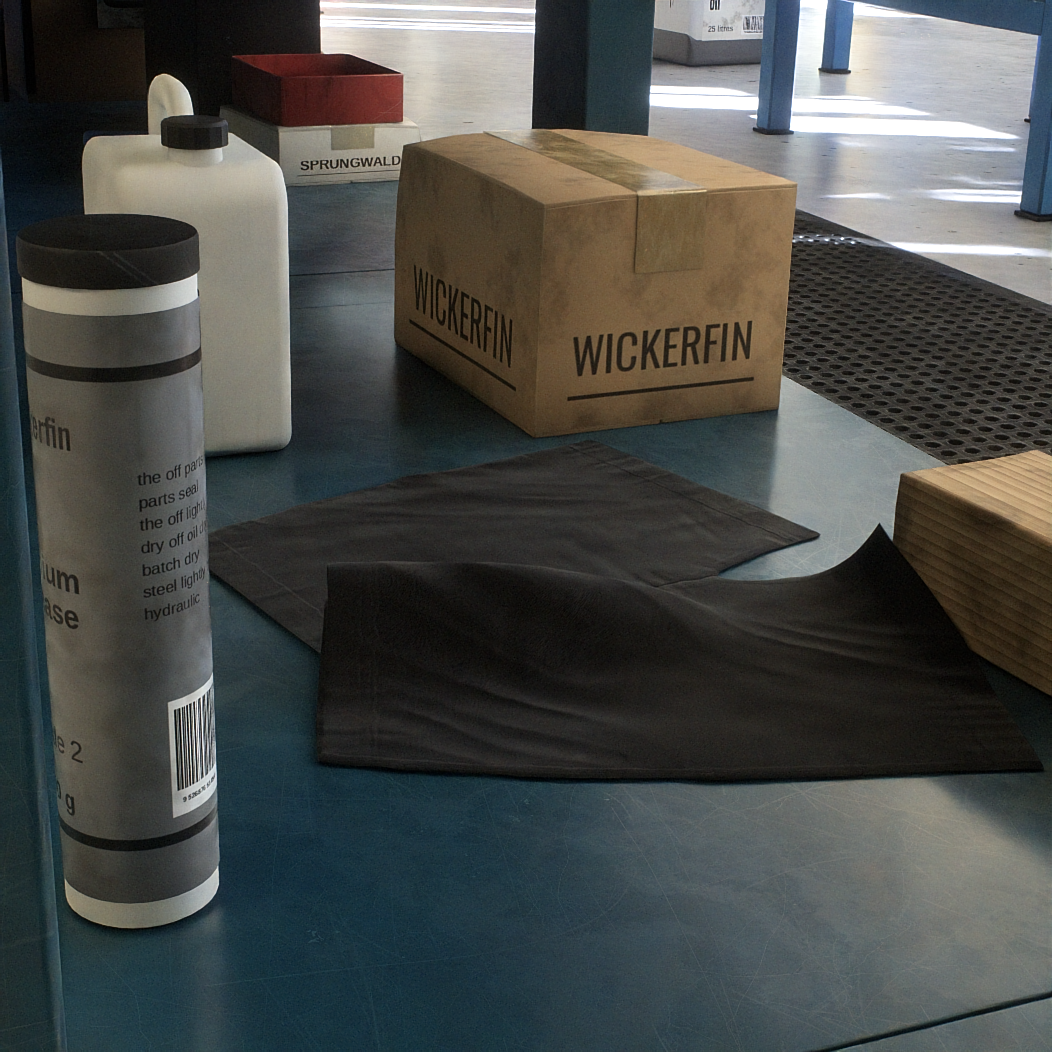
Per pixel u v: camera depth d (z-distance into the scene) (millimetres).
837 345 2357
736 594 903
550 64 1501
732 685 807
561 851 676
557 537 968
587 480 1055
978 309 2548
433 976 600
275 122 1880
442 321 1244
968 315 2514
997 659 836
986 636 840
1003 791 729
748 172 1180
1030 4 3167
